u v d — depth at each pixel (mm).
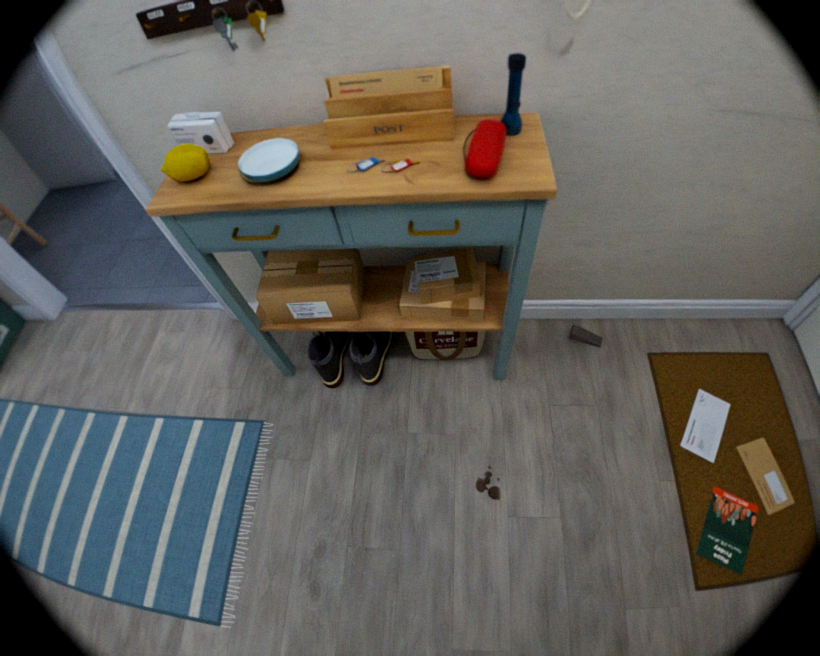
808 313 1250
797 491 1047
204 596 1073
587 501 1128
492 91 816
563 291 1362
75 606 1057
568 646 936
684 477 1126
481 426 1283
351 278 1081
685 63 720
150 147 964
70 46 731
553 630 961
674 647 893
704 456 1149
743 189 951
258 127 915
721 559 989
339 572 1091
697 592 958
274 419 1363
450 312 1105
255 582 1090
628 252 1184
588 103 818
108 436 1377
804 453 1105
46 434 1401
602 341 1403
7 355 1641
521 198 712
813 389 1211
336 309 1119
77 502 1248
